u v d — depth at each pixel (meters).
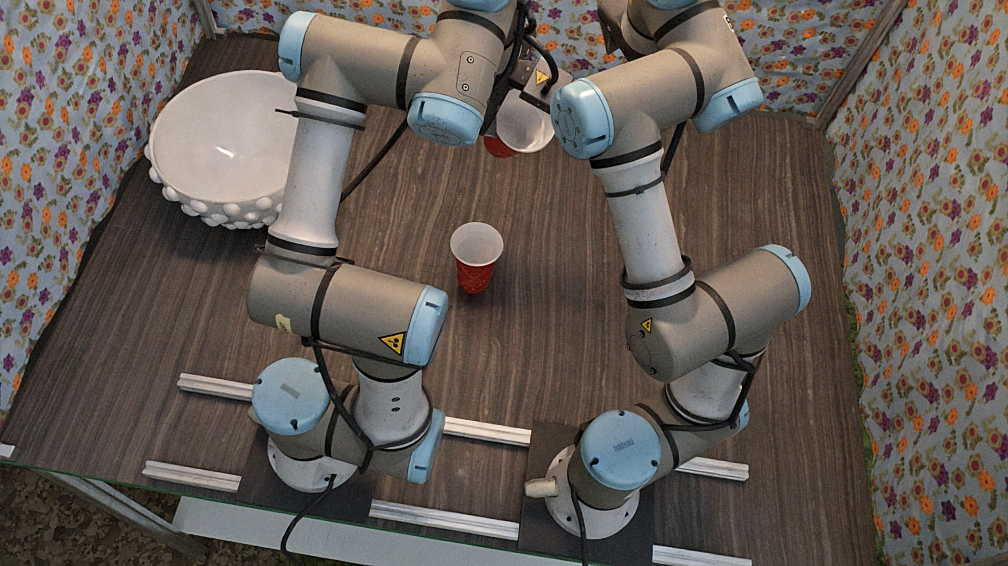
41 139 0.982
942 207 0.955
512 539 0.939
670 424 0.794
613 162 0.565
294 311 0.604
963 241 0.895
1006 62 0.854
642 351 0.624
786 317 0.653
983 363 0.825
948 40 0.998
